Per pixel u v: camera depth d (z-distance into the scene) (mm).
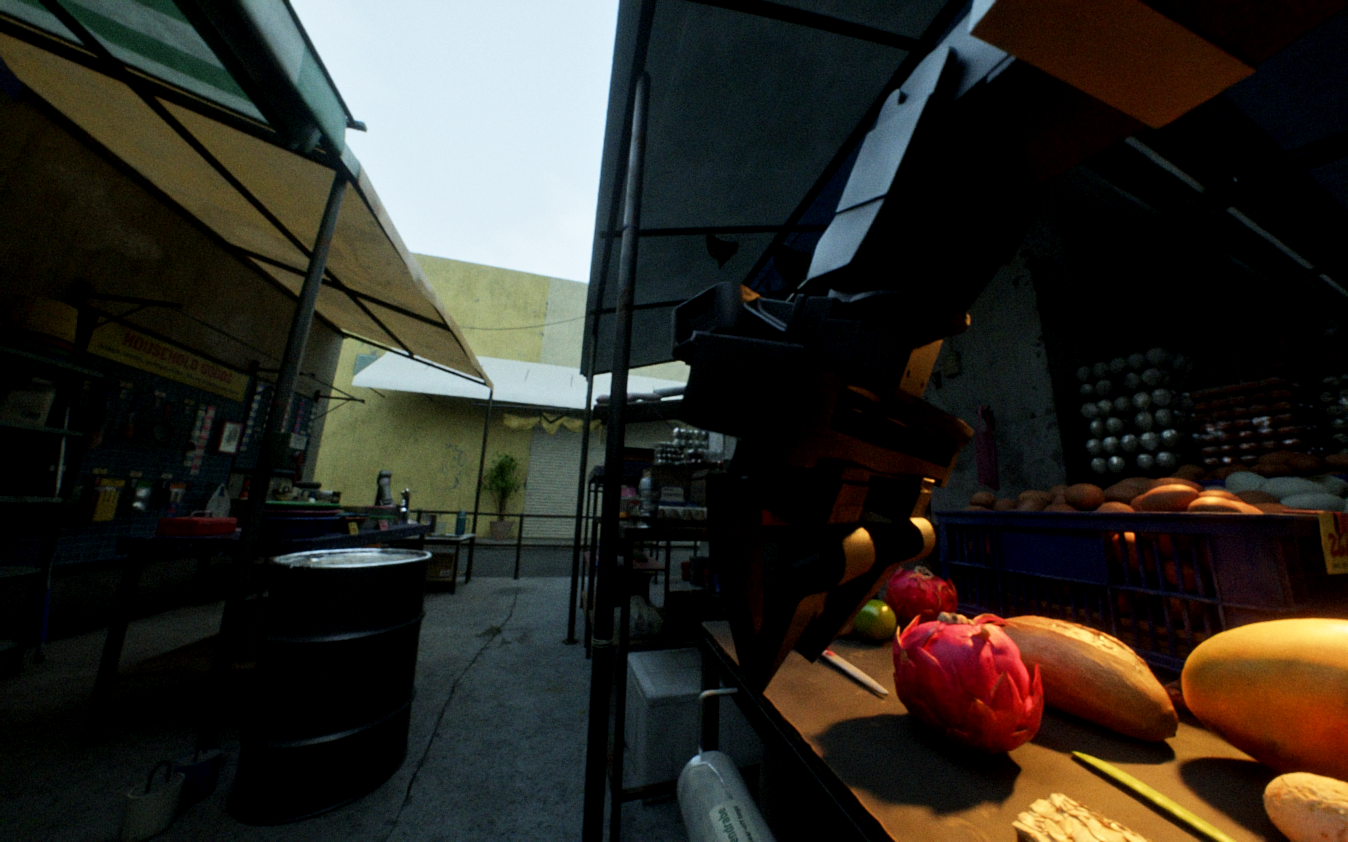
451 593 3632
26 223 1722
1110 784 229
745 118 1481
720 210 2016
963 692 252
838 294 149
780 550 3363
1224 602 348
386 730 1174
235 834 925
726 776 326
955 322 118
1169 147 2148
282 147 1535
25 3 1199
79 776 1059
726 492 125
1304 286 2904
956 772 244
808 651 159
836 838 234
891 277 121
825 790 250
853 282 138
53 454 1890
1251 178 2162
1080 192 2056
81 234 1941
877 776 241
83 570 2092
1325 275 3120
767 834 270
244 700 1550
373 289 2902
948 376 1875
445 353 3908
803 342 144
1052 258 1621
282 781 988
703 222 2091
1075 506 531
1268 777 231
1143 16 70
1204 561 375
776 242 2394
